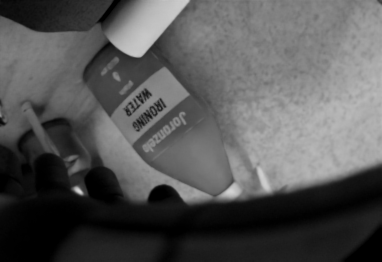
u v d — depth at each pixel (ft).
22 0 0.555
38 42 0.819
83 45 0.990
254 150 0.985
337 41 0.834
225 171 0.825
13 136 1.116
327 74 0.848
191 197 1.128
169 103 0.923
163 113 0.915
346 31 0.816
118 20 0.867
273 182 0.918
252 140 0.995
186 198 1.143
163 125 0.902
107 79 1.033
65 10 0.665
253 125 1.000
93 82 1.069
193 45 1.175
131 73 1.001
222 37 1.101
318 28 0.880
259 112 0.991
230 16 1.085
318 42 0.877
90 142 1.520
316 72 0.874
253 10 1.031
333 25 0.847
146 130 0.922
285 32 0.954
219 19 1.112
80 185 1.065
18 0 0.547
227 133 1.061
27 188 1.305
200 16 1.162
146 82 0.973
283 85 0.945
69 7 0.668
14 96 0.920
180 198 0.305
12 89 0.885
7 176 0.236
